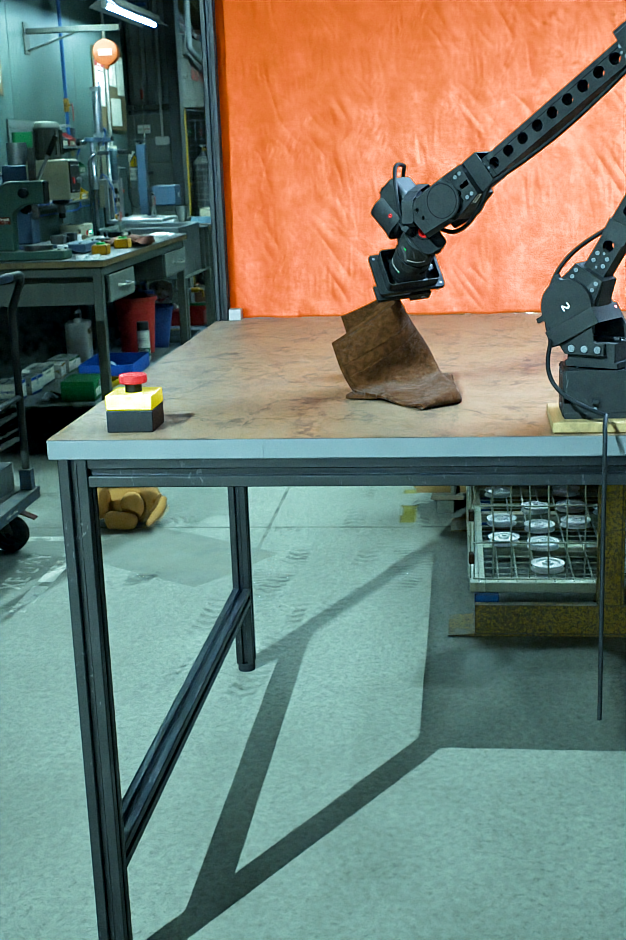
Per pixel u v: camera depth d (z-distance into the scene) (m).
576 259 2.929
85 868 2.340
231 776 2.666
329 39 2.872
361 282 2.998
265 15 2.871
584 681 3.072
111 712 1.925
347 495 4.805
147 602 3.727
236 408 1.969
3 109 6.240
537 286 2.949
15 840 2.445
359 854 2.353
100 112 7.277
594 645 3.290
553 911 2.157
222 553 4.158
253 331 2.816
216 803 2.557
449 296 2.981
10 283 5.535
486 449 1.723
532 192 2.903
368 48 2.865
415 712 2.937
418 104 2.885
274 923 2.152
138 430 1.821
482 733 2.820
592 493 4.274
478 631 3.371
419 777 2.633
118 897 1.972
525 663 3.191
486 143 2.879
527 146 1.736
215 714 2.964
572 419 1.733
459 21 2.831
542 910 2.161
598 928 2.106
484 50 2.834
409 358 2.044
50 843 2.430
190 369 2.345
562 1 2.794
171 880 2.291
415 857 2.337
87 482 1.811
